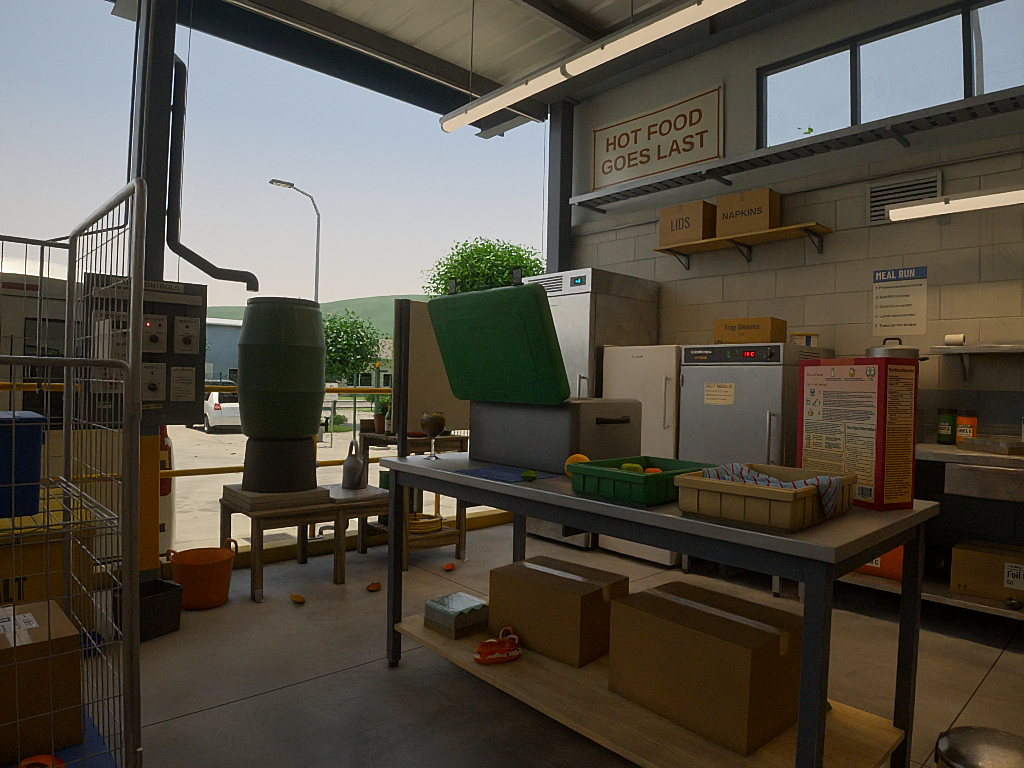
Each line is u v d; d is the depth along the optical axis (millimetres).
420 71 4749
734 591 3651
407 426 2694
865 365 1714
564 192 5579
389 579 2590
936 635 2980
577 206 5767
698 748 1709
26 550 2556
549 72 3757
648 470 1989
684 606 1994
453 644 2387
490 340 2298
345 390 4398
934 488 3561
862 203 3877
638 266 5155
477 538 4802
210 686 2349
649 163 5157
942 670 2593
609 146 5469
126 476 1340
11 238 1794
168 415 3466
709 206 4462
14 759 1493
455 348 2460
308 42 5236
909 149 3745
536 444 2342
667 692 1865
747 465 1839
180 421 3509
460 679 2492
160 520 4310
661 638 1887
